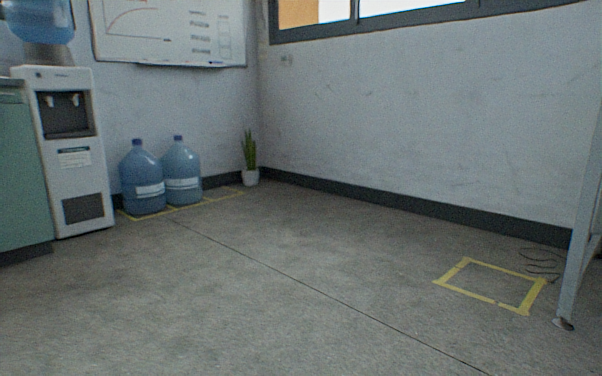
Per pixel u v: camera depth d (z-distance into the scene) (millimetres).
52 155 1935
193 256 1840
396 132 2420
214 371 1092
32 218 1752
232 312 1375
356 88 2569
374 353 1158
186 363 1125
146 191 2419
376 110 2492
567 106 1763
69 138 1982
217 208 2580
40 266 1755
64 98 2027
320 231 2138
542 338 1219
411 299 1450
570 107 1756
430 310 1378
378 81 2440
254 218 2368
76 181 2040
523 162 1942
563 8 1711
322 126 2852
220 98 3020
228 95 3069
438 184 2291
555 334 1239
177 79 2731
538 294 1476
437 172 2280
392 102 2399
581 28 1682
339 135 2753
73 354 1166
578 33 1691
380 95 2450
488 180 2082
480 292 1496
